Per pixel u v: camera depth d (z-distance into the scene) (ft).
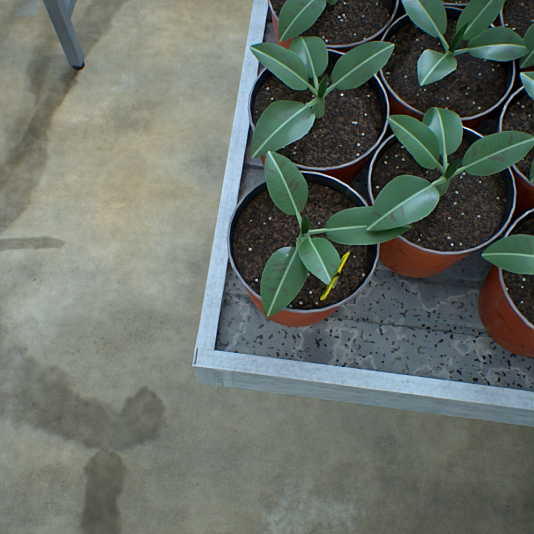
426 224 2.838
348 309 3.205
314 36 3.037
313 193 2.888
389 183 2.655
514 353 3.123
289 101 2.824
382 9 3.228
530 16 3.219
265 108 3.028
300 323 3.017
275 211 2.846
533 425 3.318
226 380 3.236
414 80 3.080
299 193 2.645
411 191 2.664
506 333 2.927
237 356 3.024
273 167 2.638
